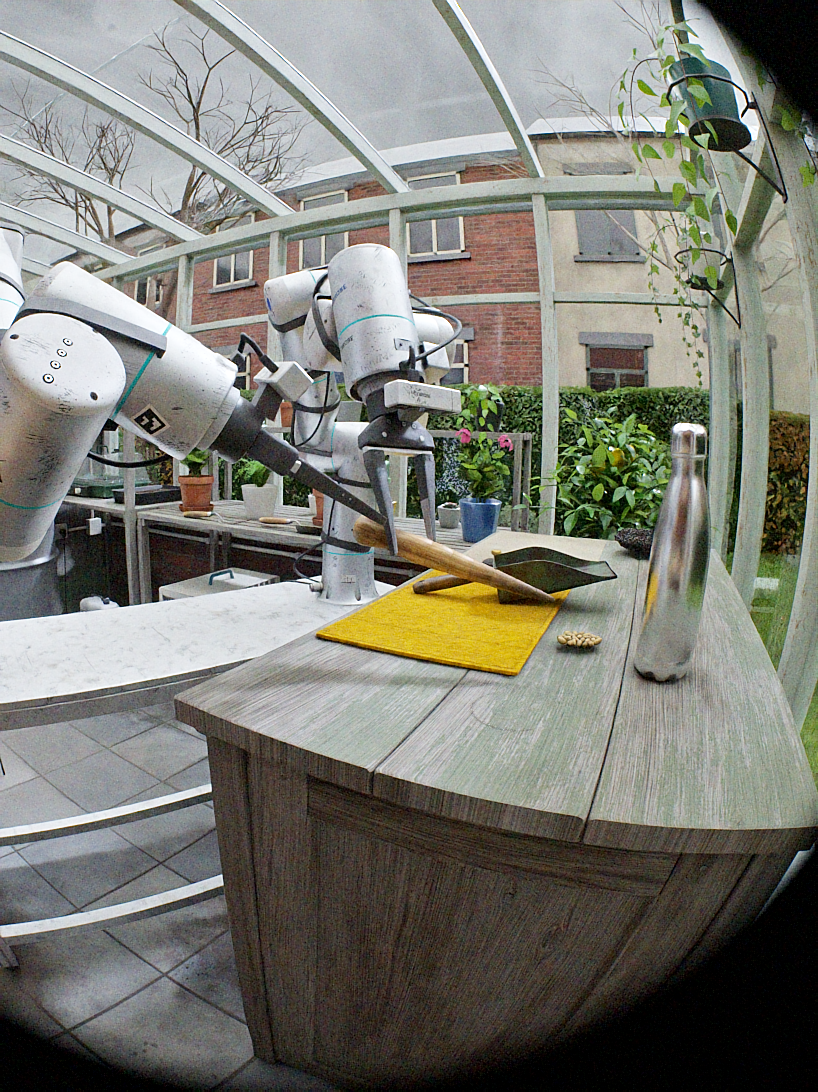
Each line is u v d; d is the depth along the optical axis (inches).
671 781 12.24
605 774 13.46
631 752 14.36
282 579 104.57
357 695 20.27
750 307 38.88
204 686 20.67
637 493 56.62
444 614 28.94
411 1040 16.56
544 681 20.57
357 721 18.23
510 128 62.91
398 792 14.78
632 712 16.95
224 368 18.68
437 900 15.67
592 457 59.02
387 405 23.78
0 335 17.93
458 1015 15.17
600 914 12.31
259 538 104.69
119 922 33.91
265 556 106.29
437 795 14.10
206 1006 28.74
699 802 10.81
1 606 83.24
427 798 14.27
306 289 43.00
